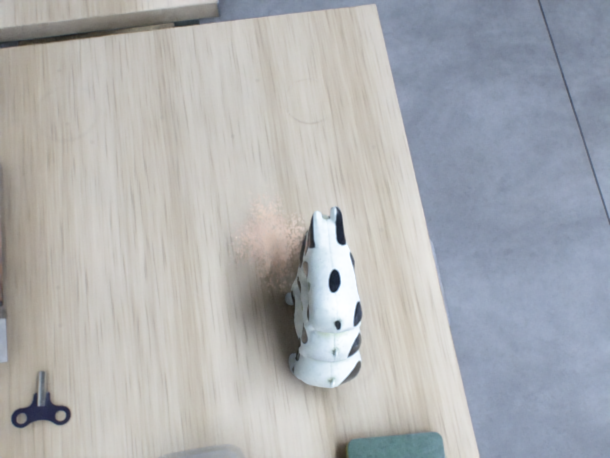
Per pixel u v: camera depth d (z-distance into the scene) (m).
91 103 0.870
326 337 0.622
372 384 0.763
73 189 0.832
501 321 1.711
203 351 0.772
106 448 0.737
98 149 0.850
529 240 1.782
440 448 0.712
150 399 0.754
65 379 0.759
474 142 1.870
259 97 0.877
